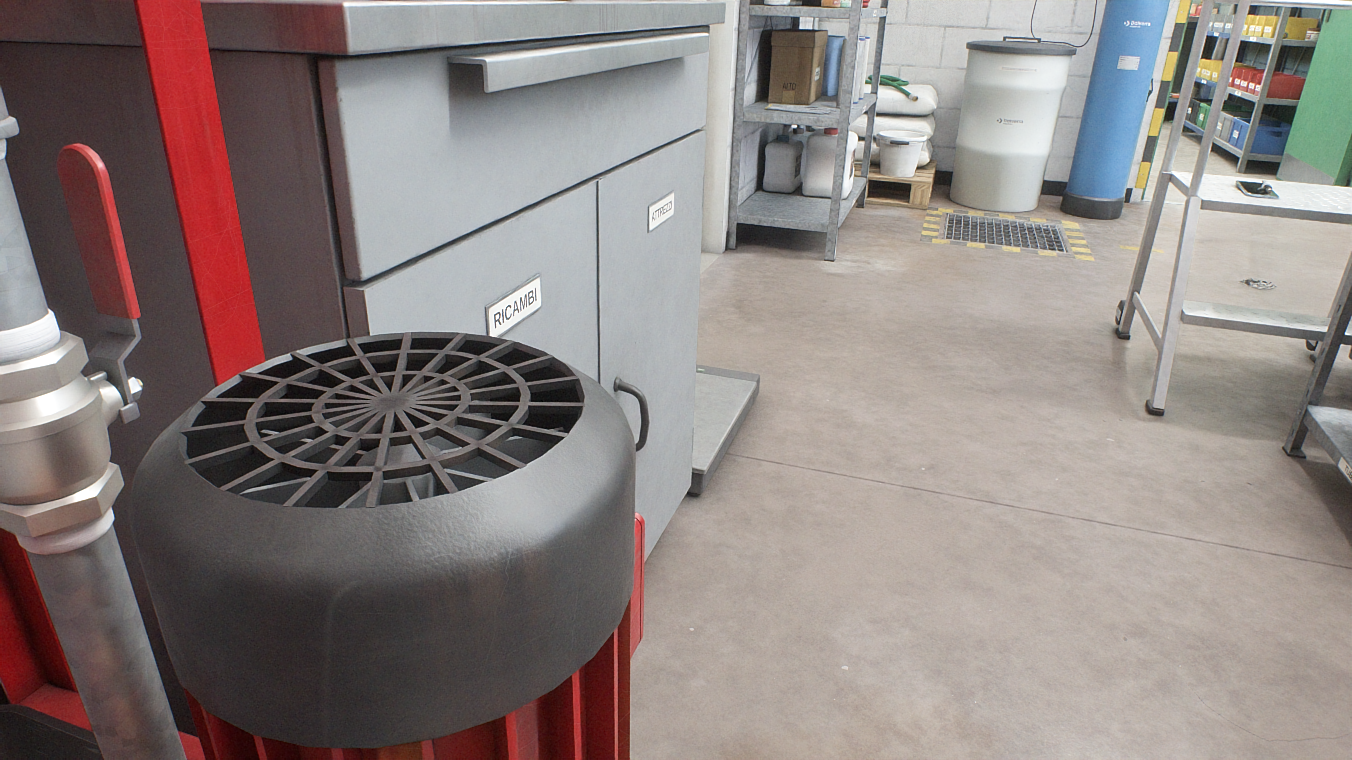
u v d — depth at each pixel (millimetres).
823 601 1392
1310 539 1586
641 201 1075
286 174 557
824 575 1454
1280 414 2083
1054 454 1866
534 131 774
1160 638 1327
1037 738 1142
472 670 230
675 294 1282
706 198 3163
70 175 344
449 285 679
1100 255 3382
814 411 2028
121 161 599
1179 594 1428
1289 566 1507
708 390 1944
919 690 1218
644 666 1247
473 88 666
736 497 1673
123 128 587
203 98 463
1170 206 4273
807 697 1202
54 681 797
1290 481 1784
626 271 1063
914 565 1486
